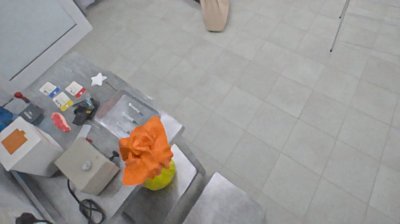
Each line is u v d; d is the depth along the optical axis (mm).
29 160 806
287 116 1833
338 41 2229
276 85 2008
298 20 2445
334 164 1595
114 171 883
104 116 1055
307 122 1789
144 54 2365
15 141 810
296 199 1494
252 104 1923
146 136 932
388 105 1806
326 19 2416
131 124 1022
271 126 1798
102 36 2586
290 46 2248
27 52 2158
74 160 834
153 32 2544
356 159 1600
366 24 2324
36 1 2088
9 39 2001
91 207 827
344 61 2088
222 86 2053
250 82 2050
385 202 1438
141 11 2780
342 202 1460
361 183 1512
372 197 1460
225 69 2159
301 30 2357
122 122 1031
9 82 2094
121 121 1035
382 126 1715
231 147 1732
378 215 1403
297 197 1500
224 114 1894
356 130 1717
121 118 1044
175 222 1482
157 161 912
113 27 2658
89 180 789
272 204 1491
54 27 2300
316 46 2218
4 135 832
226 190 1493
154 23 2629
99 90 1148
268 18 2504
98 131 1017
